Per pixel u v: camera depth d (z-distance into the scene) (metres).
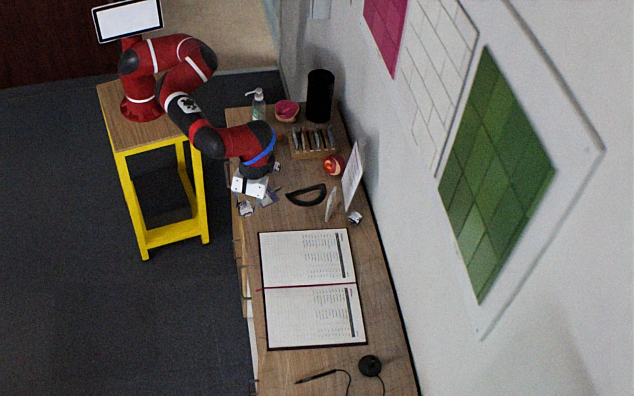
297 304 1.917
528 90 0.923
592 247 0.815
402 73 1.539
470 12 1.089
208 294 3.045
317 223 2.090
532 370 1.037
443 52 1.244
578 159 0.803
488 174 1.114
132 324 2.998
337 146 2.276
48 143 3.759
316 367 1.803
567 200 0.849
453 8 1.148
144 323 2.994
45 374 2.897
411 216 1.700
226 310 2.984
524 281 1.046
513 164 1.004
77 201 3.469
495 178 1.085
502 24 0.970
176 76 1.940
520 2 0.918
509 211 1.042
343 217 2.092
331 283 1.952
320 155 2.239
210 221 3.290
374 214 2.099
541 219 0.939
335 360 1.808
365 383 1.755
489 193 1.120
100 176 3.554
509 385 1.139
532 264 0.997
